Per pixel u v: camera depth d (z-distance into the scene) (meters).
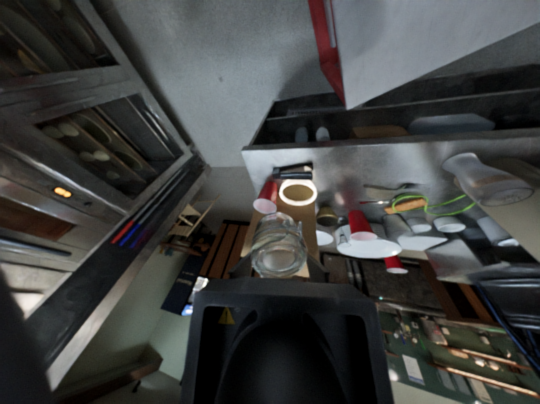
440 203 0.479
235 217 2.966
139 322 3.077
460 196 0.437
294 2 0.719
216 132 1.418
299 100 0.909
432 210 0.512
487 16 0.205
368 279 2.918
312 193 0.493
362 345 0.066
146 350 3.171
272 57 0.898
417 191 0.452
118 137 0.942
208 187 2.254
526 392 1.995
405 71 0.264
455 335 2.584
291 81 0.975
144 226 1.227
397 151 0.369
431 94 0.764
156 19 0.866
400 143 0.353
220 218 3.172
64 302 0.881
